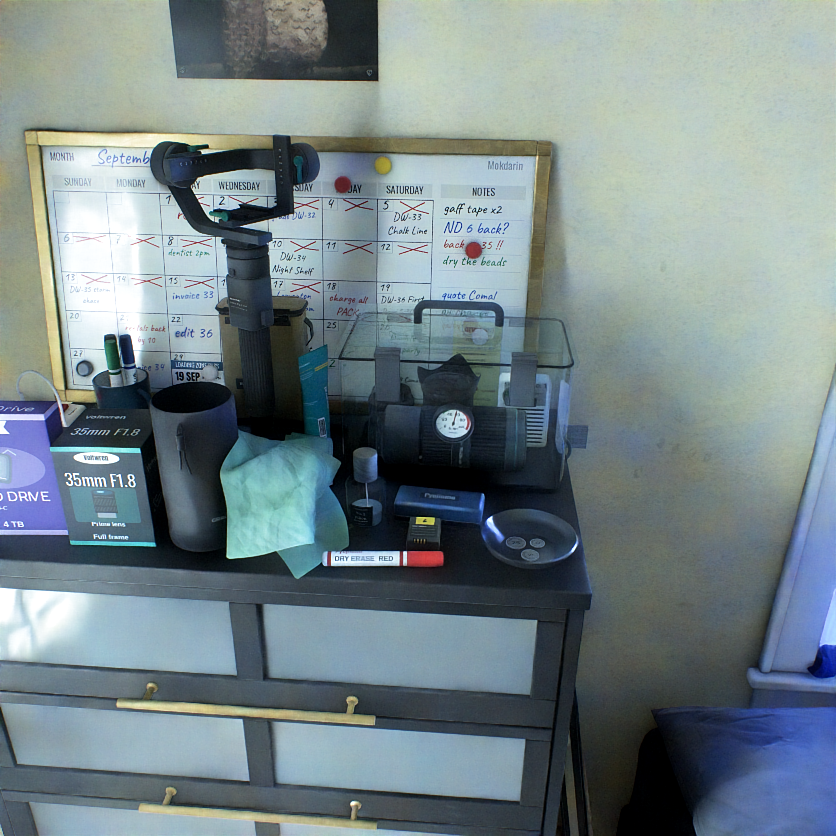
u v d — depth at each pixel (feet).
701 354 4.216
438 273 4.005
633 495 4.619
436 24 3.630
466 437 3.396
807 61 3.578
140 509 3.078
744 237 3.936
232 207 3.988
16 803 3.726
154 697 3.352
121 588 3.107
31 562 3.062
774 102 3.661
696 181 3.839
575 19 3.577
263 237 3.372
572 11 3.564
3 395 4.658
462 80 3.724
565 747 3.311
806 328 4.111
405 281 4.029
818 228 3.890
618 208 3.922
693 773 4.457
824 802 4.009
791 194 3.831
